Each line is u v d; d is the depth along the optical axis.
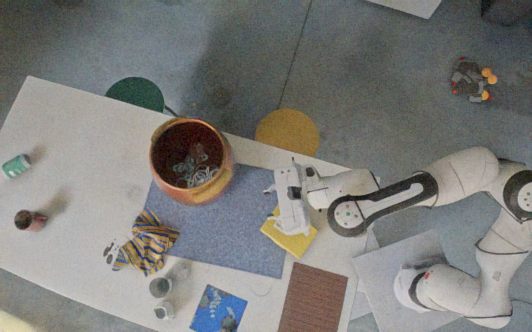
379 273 1.209
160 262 1.242
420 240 1.239
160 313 1.200
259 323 1.204
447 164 0.784
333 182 0.899
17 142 1.373
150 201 1.309
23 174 1.338
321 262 1.258
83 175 1.339
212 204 1.281
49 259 1.255
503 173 0.755
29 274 1.239
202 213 1.298
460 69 2.260
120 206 1.308
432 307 0.991
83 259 1.257
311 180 0.928
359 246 1.273
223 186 1.096
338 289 1.230
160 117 1.403
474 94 2.212
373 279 1.204
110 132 1.385
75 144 1.371
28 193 1.319
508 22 2.370
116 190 1.324
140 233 1.277
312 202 0.916
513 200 0.704
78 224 1.290
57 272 1.243
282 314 1.208
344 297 1.223
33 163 1.350
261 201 1.310
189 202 1.134
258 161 1.356
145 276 1.241
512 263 0.774
